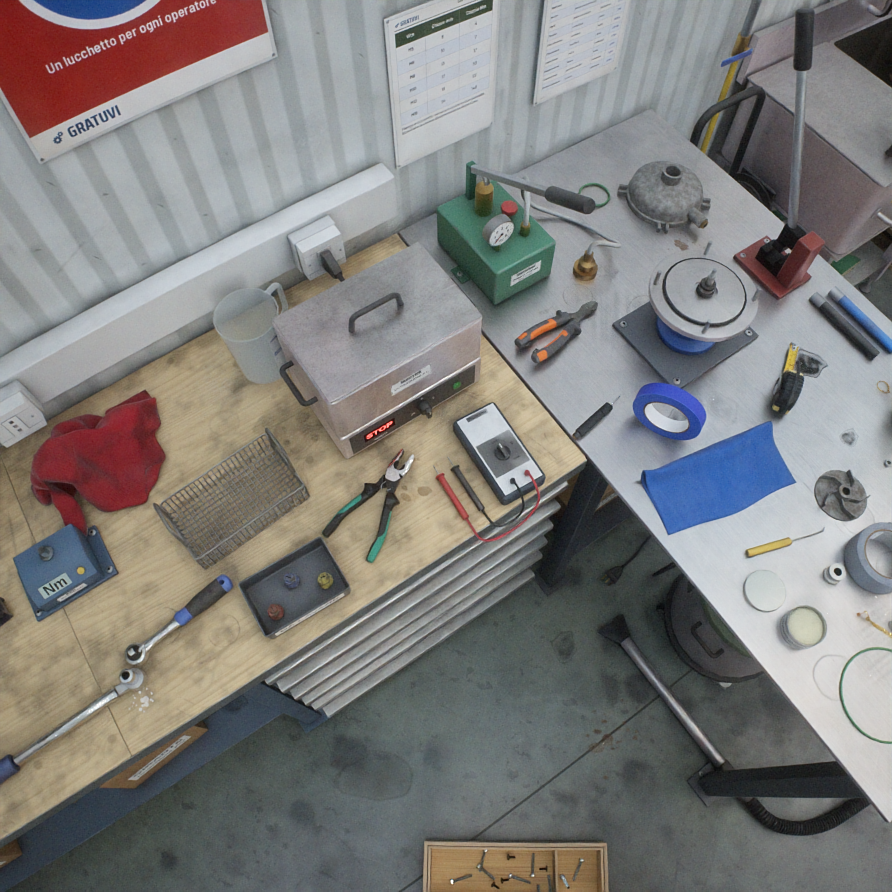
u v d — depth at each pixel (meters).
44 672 1.078
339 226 1.290
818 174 1.724
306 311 1.131
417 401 1.218
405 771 1.826
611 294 1.413
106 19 0.809
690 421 1.195
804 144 1.710
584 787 1.814
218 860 1.718
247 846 1.736
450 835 1.759
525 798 1.801
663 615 1.978
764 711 1.899
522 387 1.317
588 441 1.271
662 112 1.708
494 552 1.360
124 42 0.846
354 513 1.206
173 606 1.131
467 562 1.341
